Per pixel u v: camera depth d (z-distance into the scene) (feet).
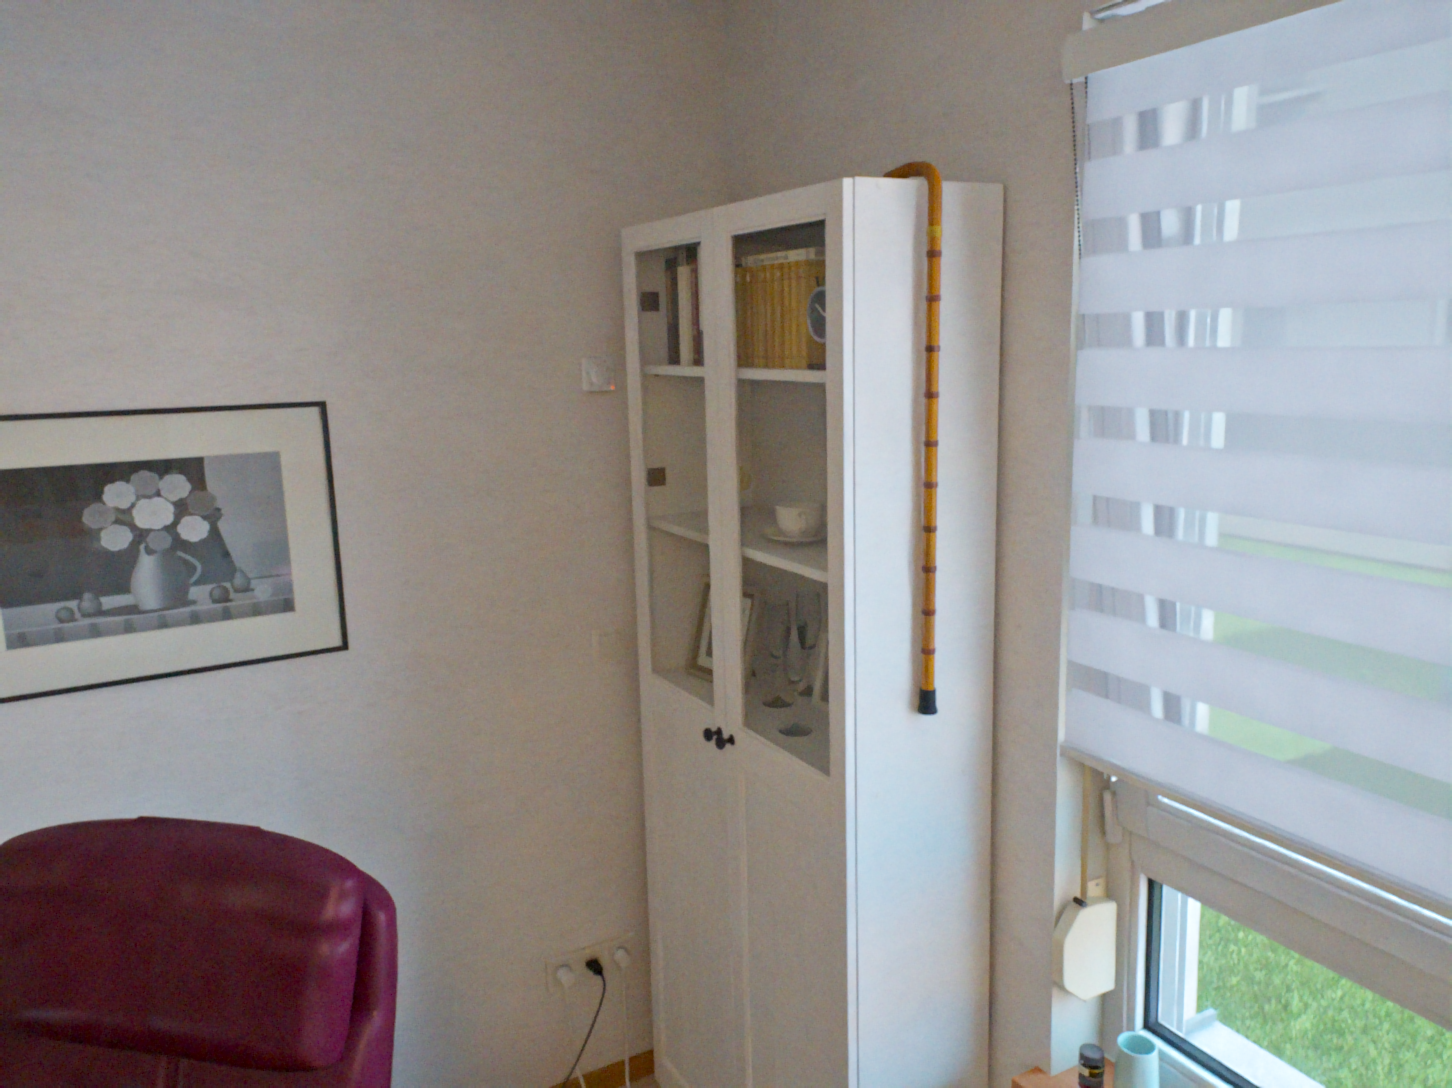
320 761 7.454
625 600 8.376
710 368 6.623
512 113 7.440
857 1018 6.106
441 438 7.524
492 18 7.292
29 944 5.086
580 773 8.408
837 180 5.306
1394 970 4.868
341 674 7.435
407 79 7.093
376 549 7.423
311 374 7.068
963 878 6.333
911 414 5.669
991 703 6.241
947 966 6.371
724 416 6.537
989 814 6.360
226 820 7.223
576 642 8.231
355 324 7.152
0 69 6.106
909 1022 6.289
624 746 8.557
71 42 6.236
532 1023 8.525
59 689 6.606
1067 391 5.575
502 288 7.576
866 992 6.099
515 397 7.731
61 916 5.054
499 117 7.403
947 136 6.142
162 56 6.446
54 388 6.424
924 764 6.064
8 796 6.620
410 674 7.661
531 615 8.027
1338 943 5.077
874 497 5.633
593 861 8.574
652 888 8.312
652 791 8.125
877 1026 6.174
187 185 6.594
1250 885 5.361
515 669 8.028
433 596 7.657
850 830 5.882
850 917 5.970
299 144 6.847
